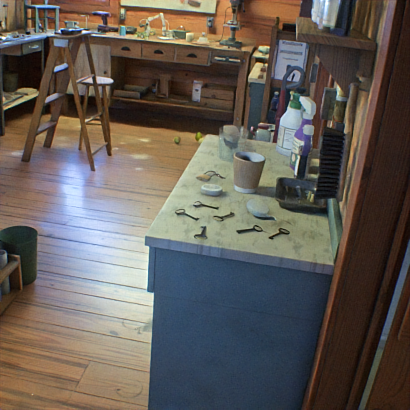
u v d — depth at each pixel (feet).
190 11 18.483
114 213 11.523
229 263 4.327
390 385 4.054
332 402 4.330
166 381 4.966
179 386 4.963
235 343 4.644
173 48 17.213
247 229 4.538
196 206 4.928
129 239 10.475
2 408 6.148
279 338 4.543
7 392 6.400
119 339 7.595
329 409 4.367
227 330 4.602
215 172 5.779
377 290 3.837
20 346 7.228
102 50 17.638
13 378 6.639
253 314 4.488
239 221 4.730
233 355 4.702
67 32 12.730
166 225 4.525
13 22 18.282
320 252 4.310
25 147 13.833
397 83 3.232
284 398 4.807
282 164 6.337
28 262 8.469
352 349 4.082
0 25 16.954
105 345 7.441
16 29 18.585
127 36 17.808
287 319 4.450
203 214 4.801
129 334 7.724
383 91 3.286
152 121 18.930
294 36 12.326
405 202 3.496
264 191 5.463
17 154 14.500
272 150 6.834
